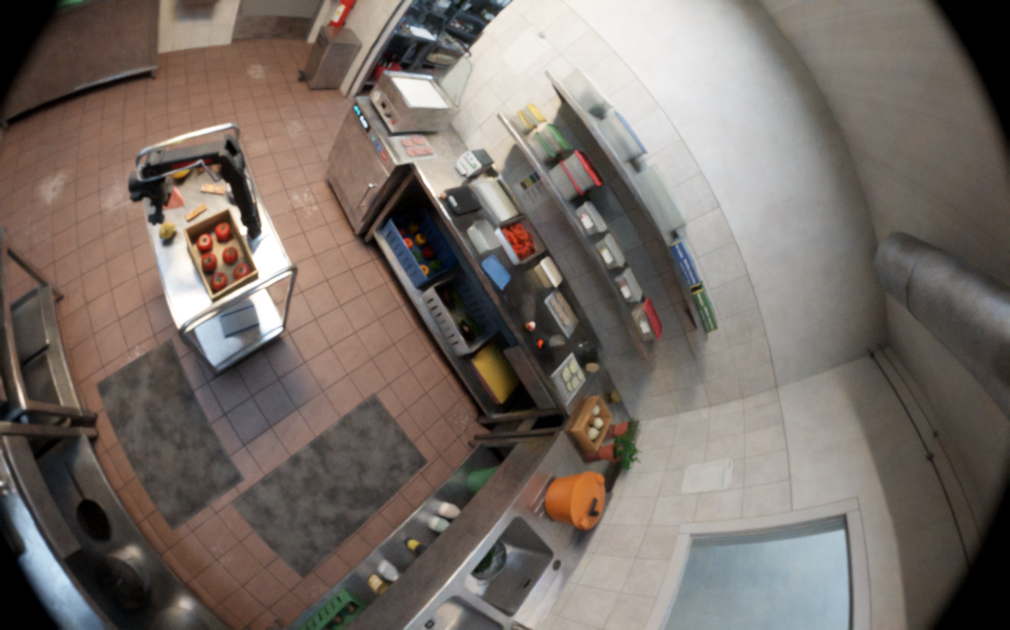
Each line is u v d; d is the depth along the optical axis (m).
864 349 0.893
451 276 2.342
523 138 1.447
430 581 0.936
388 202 1.795
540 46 1.338
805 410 1.058
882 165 0.450
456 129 1.930
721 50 0.838
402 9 1.643
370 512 1.513
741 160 1.070
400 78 1.423
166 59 0.977
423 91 1.521
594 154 1.527
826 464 0.725
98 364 0.640
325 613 0.876
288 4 1.572
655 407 1.990
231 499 1.004
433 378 2.178
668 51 0.999
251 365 1.358
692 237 1.414
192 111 1.239
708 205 1.286
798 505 0.701
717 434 1.460
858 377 0.863
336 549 1.275
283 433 1.366
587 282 1.920
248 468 1.146
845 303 0.932
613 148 1.249
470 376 2.155
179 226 0.662
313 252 1.837
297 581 1.025
